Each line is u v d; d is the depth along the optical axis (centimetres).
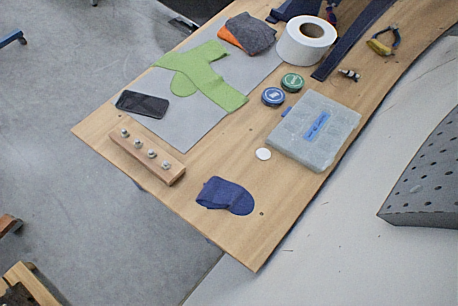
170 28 227.8
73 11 241.7
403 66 91.8
